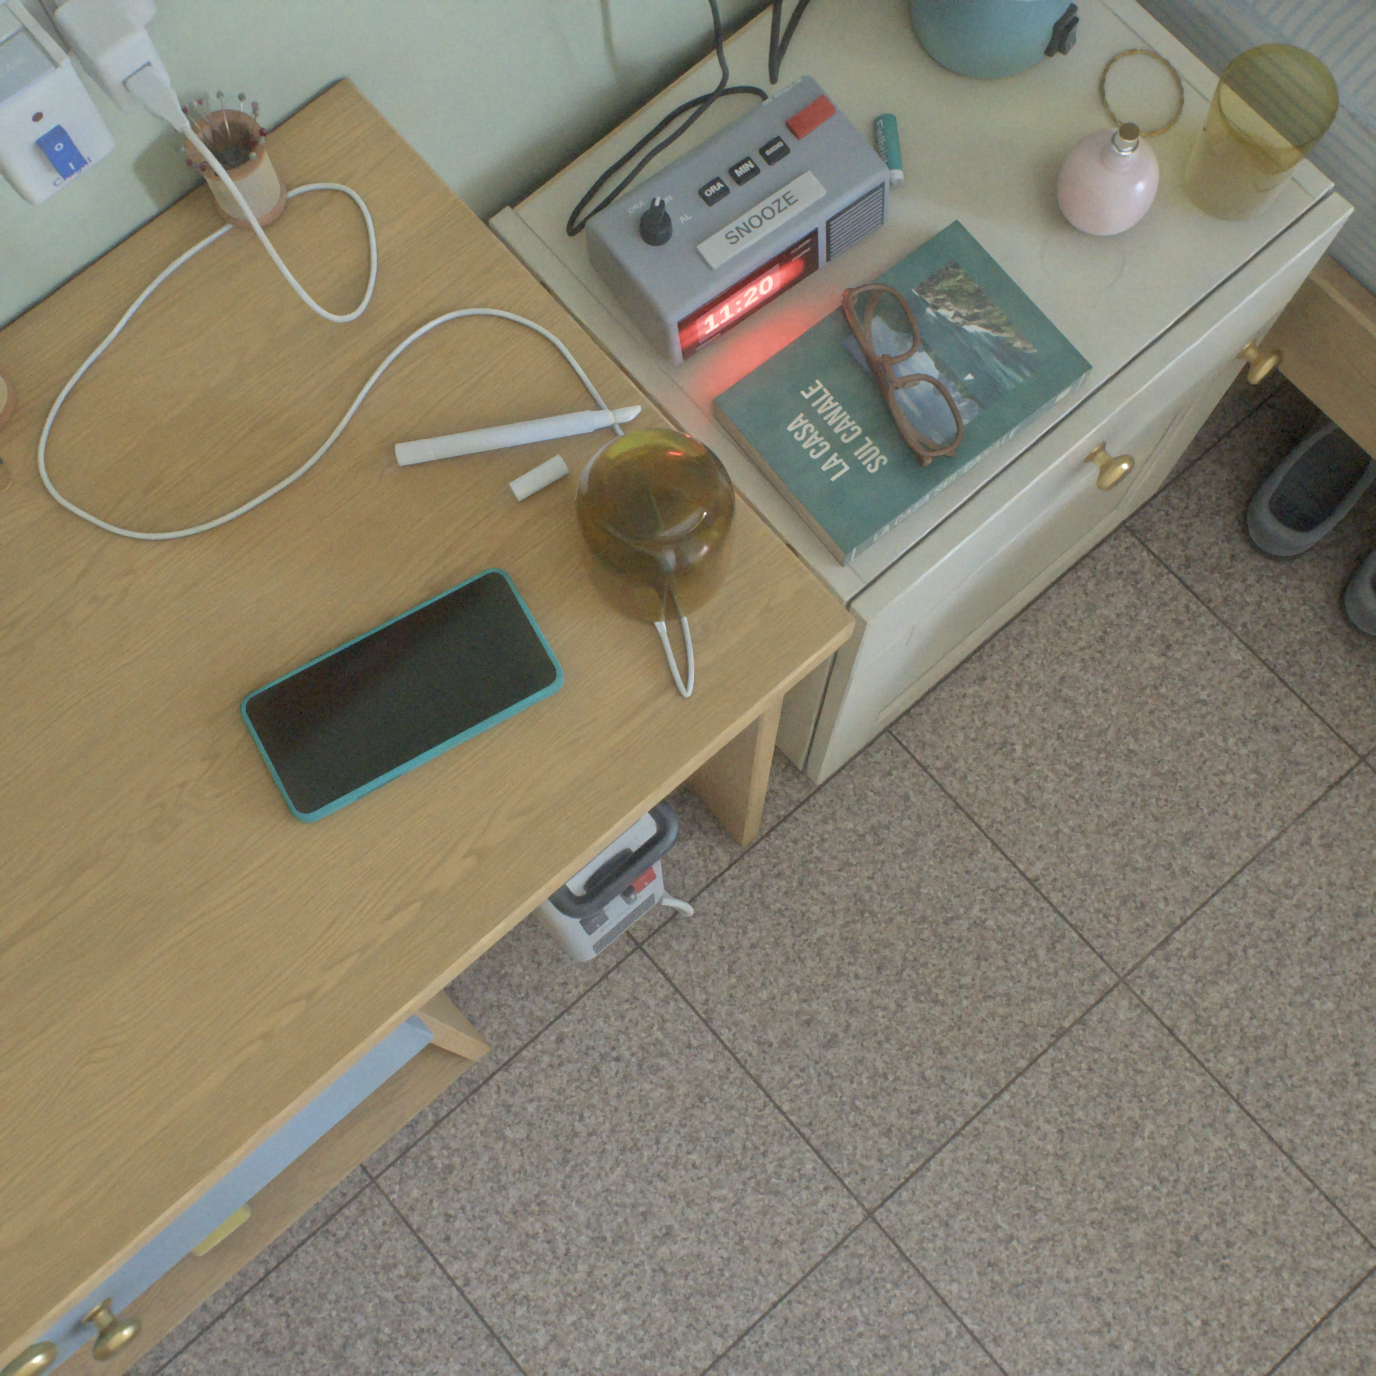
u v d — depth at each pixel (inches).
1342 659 66.20
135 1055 33.52
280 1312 60.78
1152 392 47.19
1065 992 63.21
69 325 37.33
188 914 34.18
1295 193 47.01
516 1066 62.73
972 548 46.37
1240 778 65.10
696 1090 62.46
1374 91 49.02
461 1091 62.54
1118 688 66.01
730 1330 60.47
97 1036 33.62
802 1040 62.86
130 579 35.91
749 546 35.96
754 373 44.87
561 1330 60.53
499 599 35.32
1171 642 66.43
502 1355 60.35
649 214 43.28
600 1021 63.10
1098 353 45.94
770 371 44.88
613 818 34.57
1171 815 64.78
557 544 36.01
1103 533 65.22
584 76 46.08
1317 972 63.32
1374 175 49.50
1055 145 47.46
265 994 33.78
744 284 44.44
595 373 36.96
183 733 35.09
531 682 34.88
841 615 35.57
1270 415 68.68
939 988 63.28
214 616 35.69
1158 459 59.46
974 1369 60.11
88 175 35.73
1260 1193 61.45
